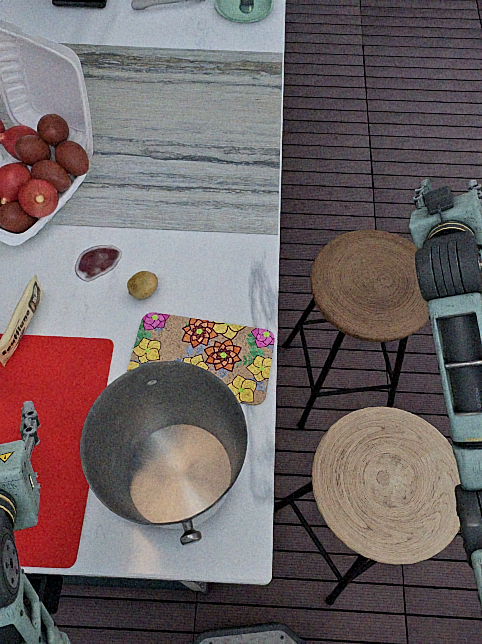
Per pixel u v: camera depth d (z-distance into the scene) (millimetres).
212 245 1106
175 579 833
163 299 1048
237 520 867
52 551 842
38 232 1117
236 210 1144
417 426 1217
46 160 1084
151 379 791
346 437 1205
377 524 1124
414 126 2532
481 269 666
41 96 1139
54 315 1030
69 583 1597
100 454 772
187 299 1049
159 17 1429
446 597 1650
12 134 1119
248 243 1109
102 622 1613
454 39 2809
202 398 831
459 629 1613
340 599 1644
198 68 1339
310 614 1626
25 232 1066
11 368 978
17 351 993
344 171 2405
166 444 918
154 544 850
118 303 1043
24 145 1066
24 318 983
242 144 1228
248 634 1372
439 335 691
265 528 862
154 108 1277
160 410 877
